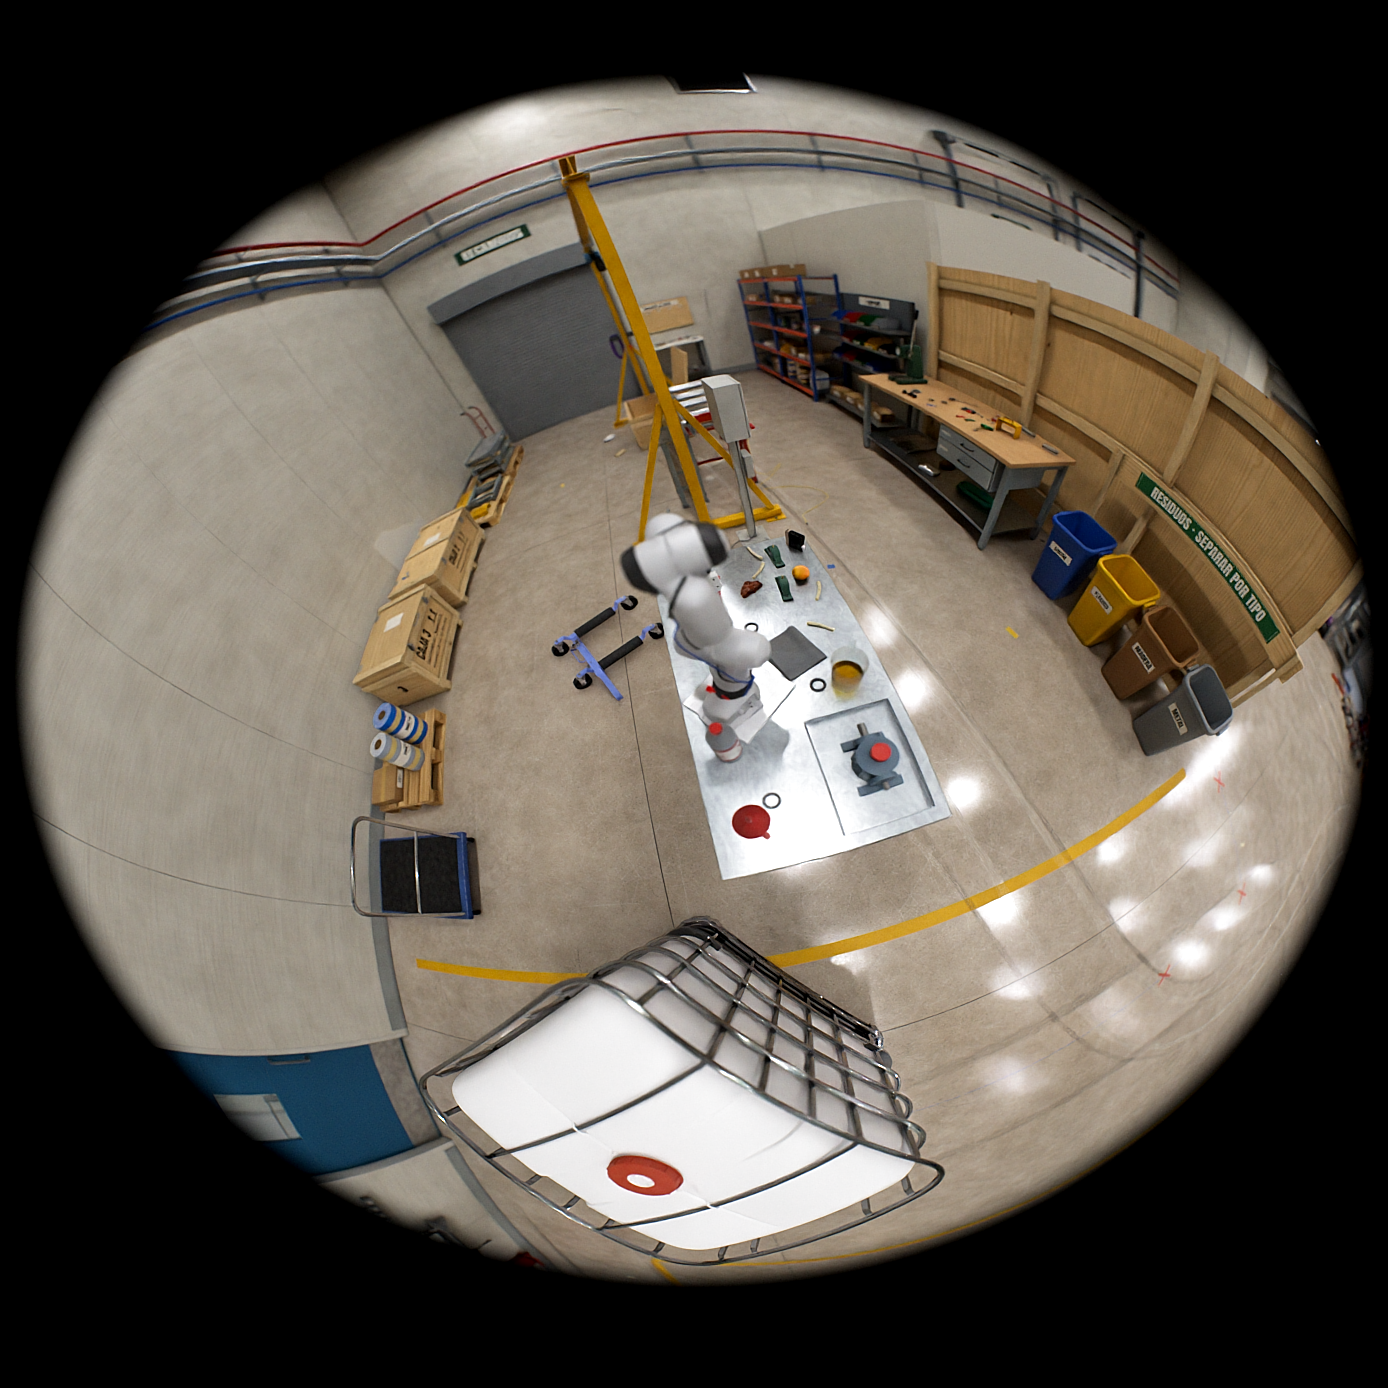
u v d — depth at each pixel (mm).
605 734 2339
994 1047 889
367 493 2881
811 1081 567
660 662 2516
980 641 2064
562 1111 475
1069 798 1470
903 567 2473
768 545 1656
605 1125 445
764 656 956
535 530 3782
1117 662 1538
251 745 1446
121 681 532
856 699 1215
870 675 1244
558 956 1688
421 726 2474
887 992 1272
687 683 1389
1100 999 773
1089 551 1510
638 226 2620
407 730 2348
